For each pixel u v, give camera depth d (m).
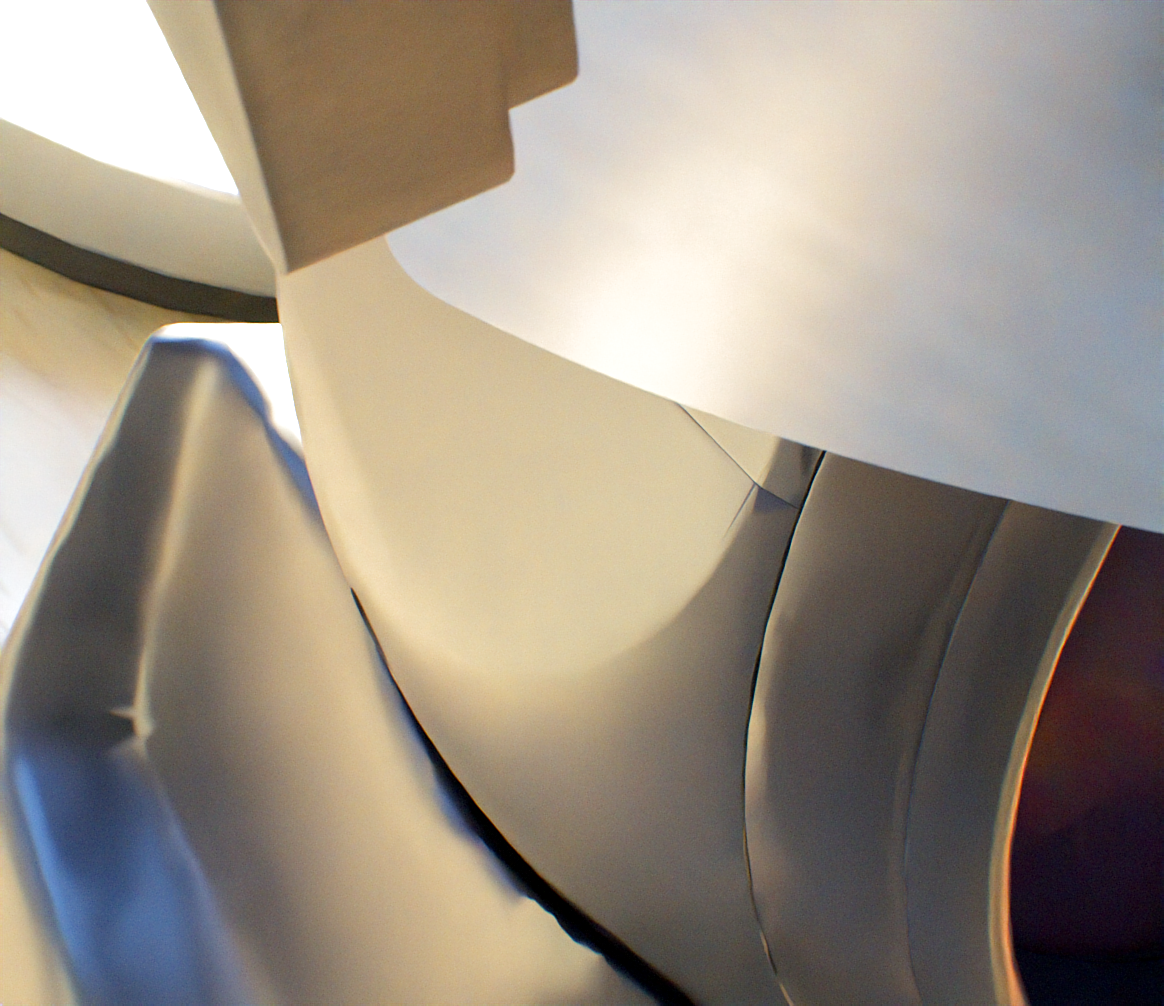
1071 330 0.077
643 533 0.148
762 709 0.146
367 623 0.180
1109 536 0.136
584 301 0.083
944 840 0.146
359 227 0.065
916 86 0.074
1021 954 0.177
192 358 0.206
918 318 0.079
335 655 0.194
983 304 0.077
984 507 0.137
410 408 0.164
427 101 0.062
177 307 0.316
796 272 0.079
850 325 0.080
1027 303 0.077
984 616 0.139
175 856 0.214
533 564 0.156
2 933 0.211
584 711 0.154
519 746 0.161
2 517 0.282
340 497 0.170
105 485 0.210
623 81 0.077
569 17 0.064
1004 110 0.073
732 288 0.081
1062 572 0.137
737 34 0.075
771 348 0.082
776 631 0.144
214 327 0.207
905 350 0.080
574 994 0.174
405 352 0.164
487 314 0.085
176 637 0.215
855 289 0.079
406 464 0.165
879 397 0.081
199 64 0.065
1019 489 0.081
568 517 0.153
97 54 0.334
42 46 0.331
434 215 0.084
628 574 0.150
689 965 0.166
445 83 0.062
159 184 0.291
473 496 0.160
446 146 0.064
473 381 0.160
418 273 0.085
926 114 0.074
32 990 0.208
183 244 0.299
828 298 0.080
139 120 0.326
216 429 0.206
